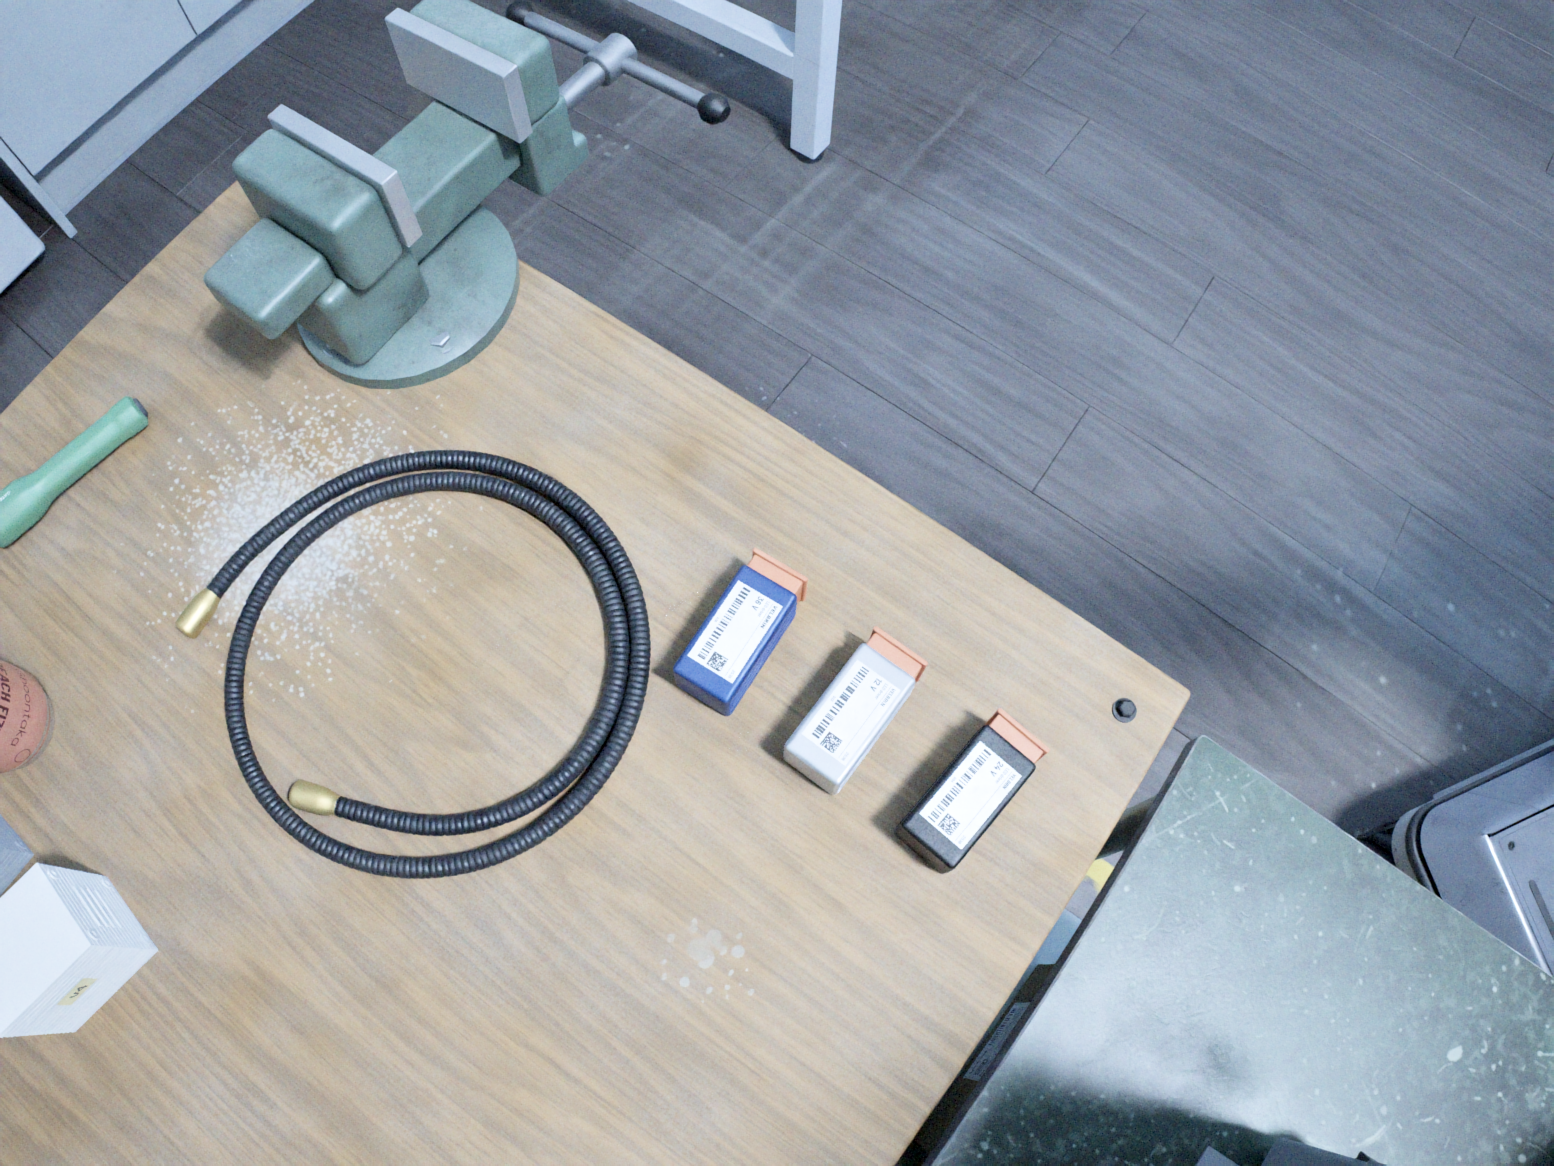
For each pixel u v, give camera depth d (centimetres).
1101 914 56.3
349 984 52.8
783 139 175.7
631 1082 51.3
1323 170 176.2
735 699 56.5
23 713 53.8
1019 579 61.3
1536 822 108.0
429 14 58.1
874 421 155.7
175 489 63.2
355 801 55.2
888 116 178.0
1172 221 170.5
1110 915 56.3
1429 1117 51.8
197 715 57.9
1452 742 138.2
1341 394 158.7
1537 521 151.0
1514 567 148.1
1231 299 164.9
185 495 63.0
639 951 53.7
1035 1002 55.5
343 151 53.8
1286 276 167.0
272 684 58.7
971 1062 108.5
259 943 53.4
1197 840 57.7
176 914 53.8
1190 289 165.4
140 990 52.2
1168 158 175.9
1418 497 152.2
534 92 59.2
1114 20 189.2
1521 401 159.1
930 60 183.5
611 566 60.6
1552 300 167.1
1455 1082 52.4
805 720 54.8
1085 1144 51.8
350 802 55.0
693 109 178.4
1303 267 167.8
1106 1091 52.8
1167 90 182.3
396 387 65.5
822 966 53.5
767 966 53.5
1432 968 54.7
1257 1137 51.7
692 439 64.4
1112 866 132.7
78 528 62.2
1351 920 55.9
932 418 156.0
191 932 53.5
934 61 183.4
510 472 62.4
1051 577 147.0
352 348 61.7
